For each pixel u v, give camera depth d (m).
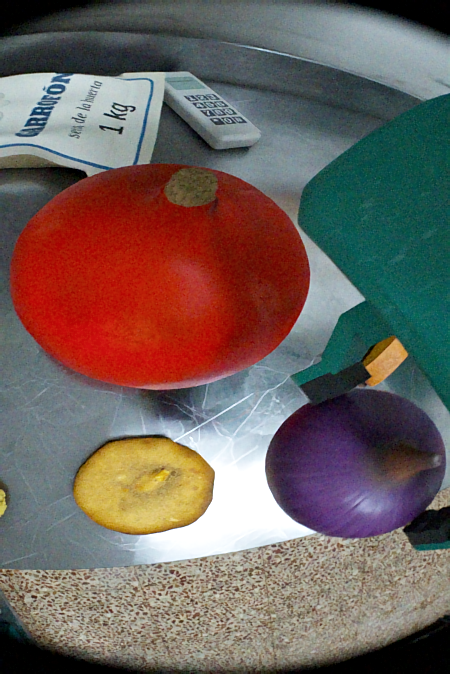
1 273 0.243
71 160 0.248
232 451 0.259
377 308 0.092
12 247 0.249
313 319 0.306
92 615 0.807
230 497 0.249
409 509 0.108
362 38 0.287
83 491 0.212
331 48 0.317
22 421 0.223
